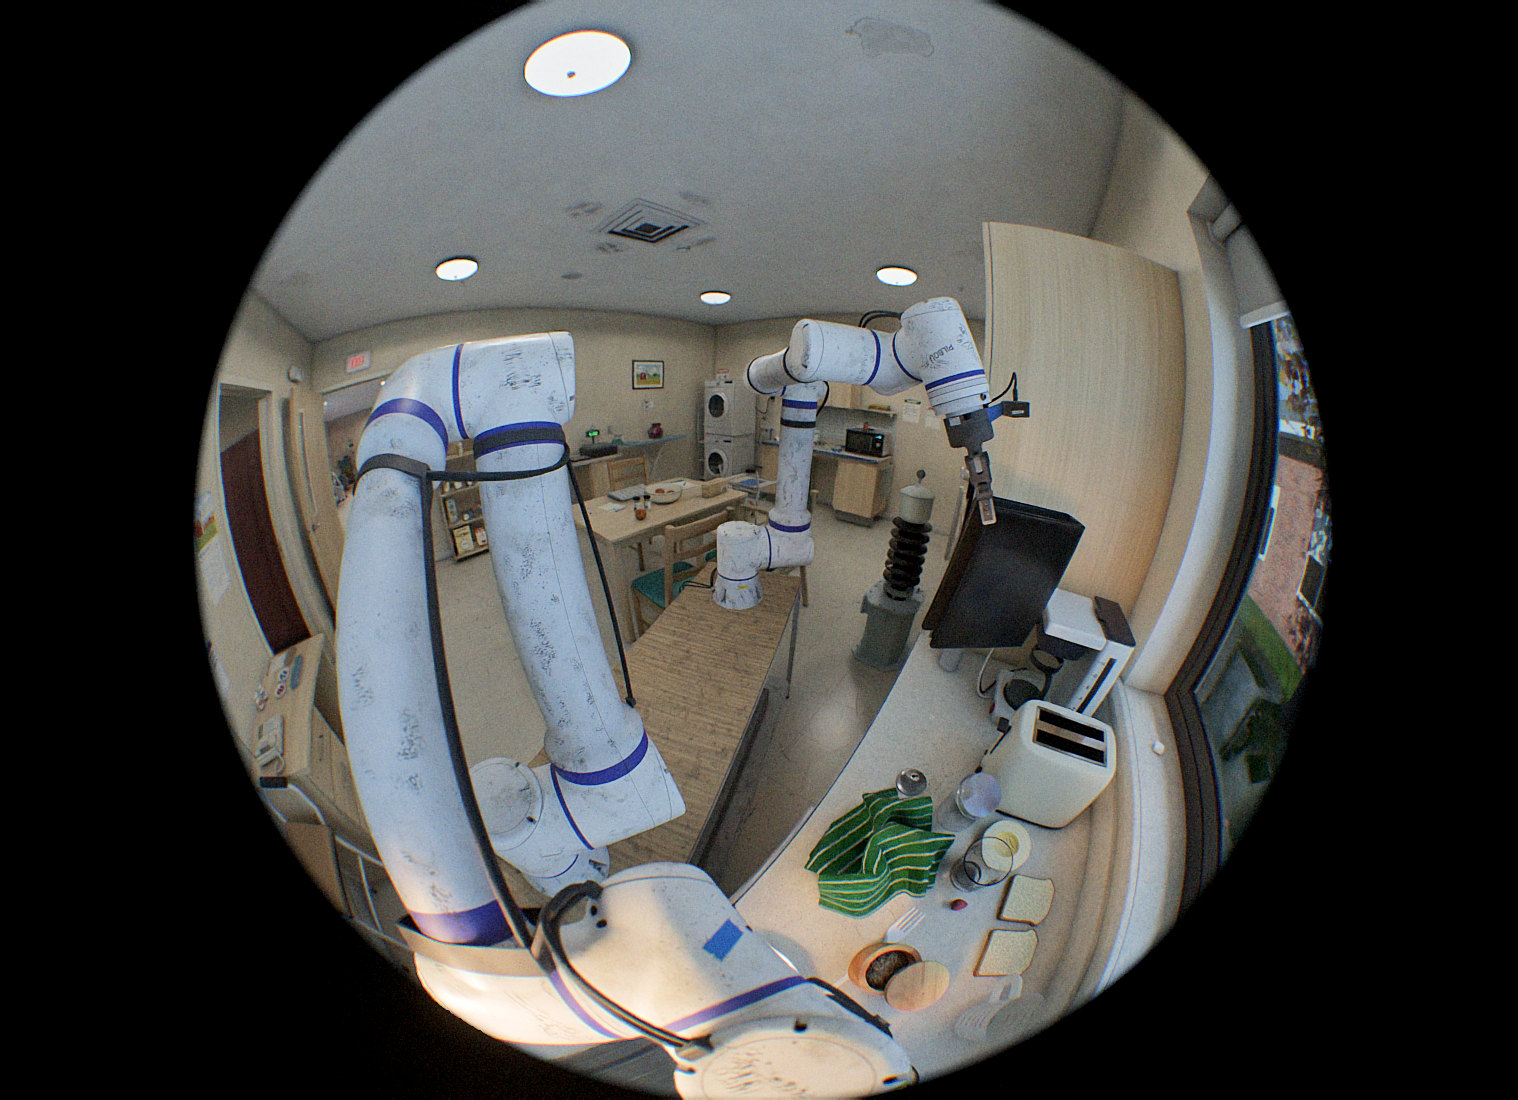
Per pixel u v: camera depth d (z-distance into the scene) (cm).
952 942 21.2
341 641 9.7
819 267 247.7
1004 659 85.3
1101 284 42.1
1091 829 29.7
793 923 30.1
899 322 370.1
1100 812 30.6
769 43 28.3
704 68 39.5
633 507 234.6
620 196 122.2
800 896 34.8
